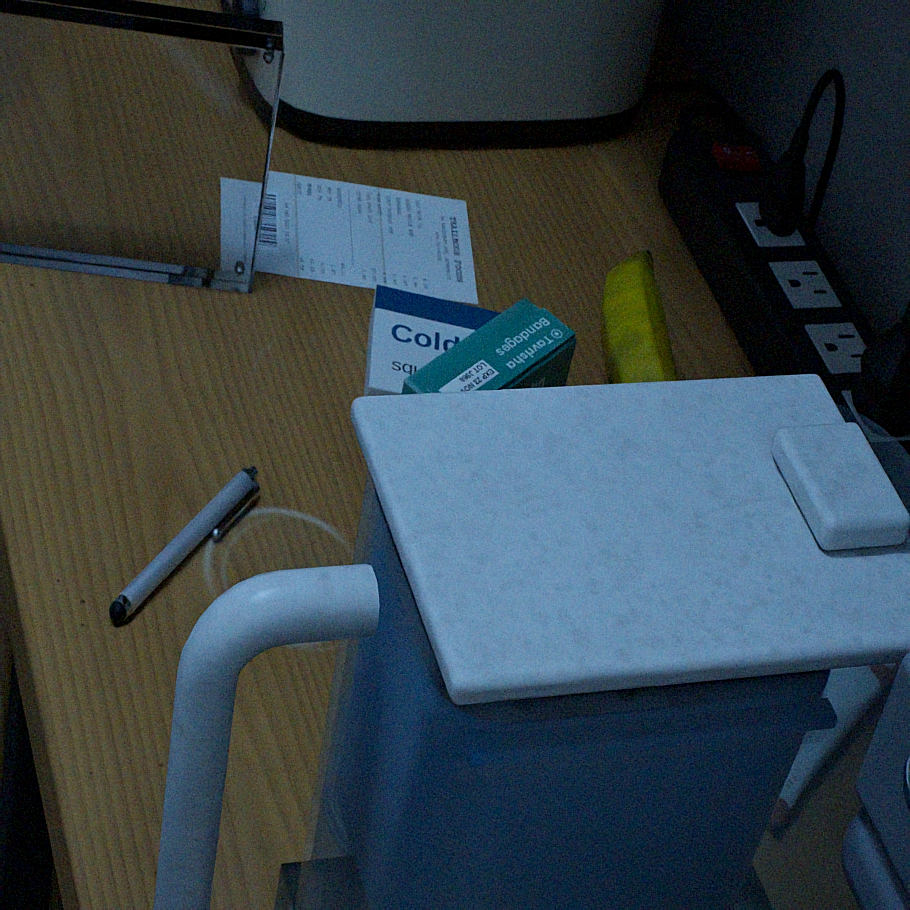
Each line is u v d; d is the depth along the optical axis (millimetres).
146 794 896
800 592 651
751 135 1231
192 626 961
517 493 658
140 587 959
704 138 1221
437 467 660
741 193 1191
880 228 1218
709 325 1170
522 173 1233
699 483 676
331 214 1176
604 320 1120
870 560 666
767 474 684
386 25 1178
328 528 1016
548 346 957
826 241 1271
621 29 1222
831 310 1135
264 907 868
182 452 1034
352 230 1170
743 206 1181
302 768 919
